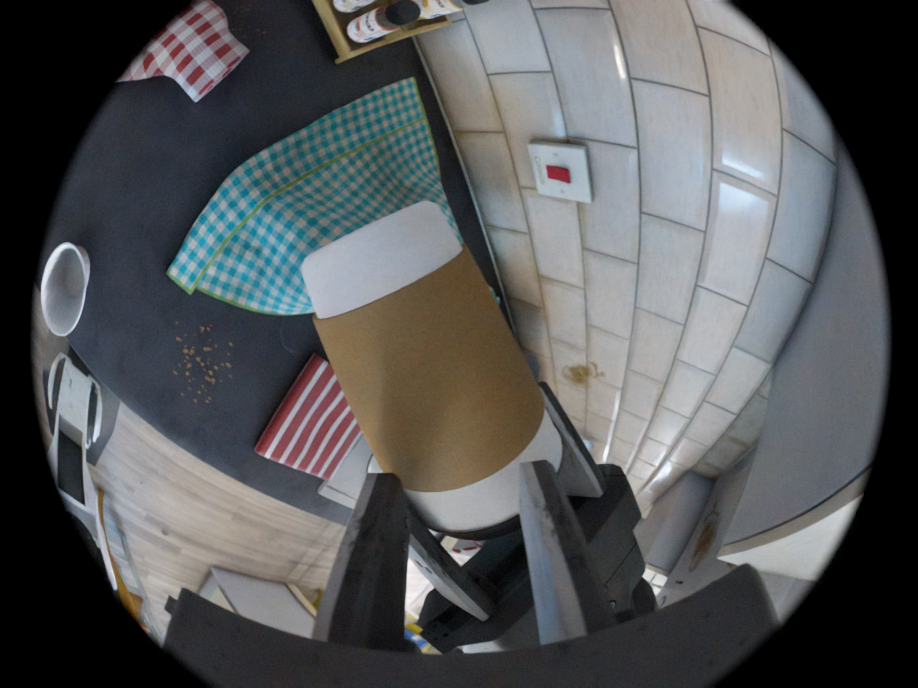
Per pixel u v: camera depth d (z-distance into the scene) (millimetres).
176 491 1040
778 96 132
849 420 102
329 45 289
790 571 165
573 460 144
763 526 203
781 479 218
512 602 105
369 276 81
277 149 313
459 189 580
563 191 462
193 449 342
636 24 197
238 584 1287
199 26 106
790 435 243
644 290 528
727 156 262
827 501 92
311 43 270
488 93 411
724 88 192
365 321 83
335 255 80
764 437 341
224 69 177
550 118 392
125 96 102
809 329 263
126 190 181
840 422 120
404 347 85
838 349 159
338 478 581
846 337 140
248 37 198
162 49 89
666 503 977
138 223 213
